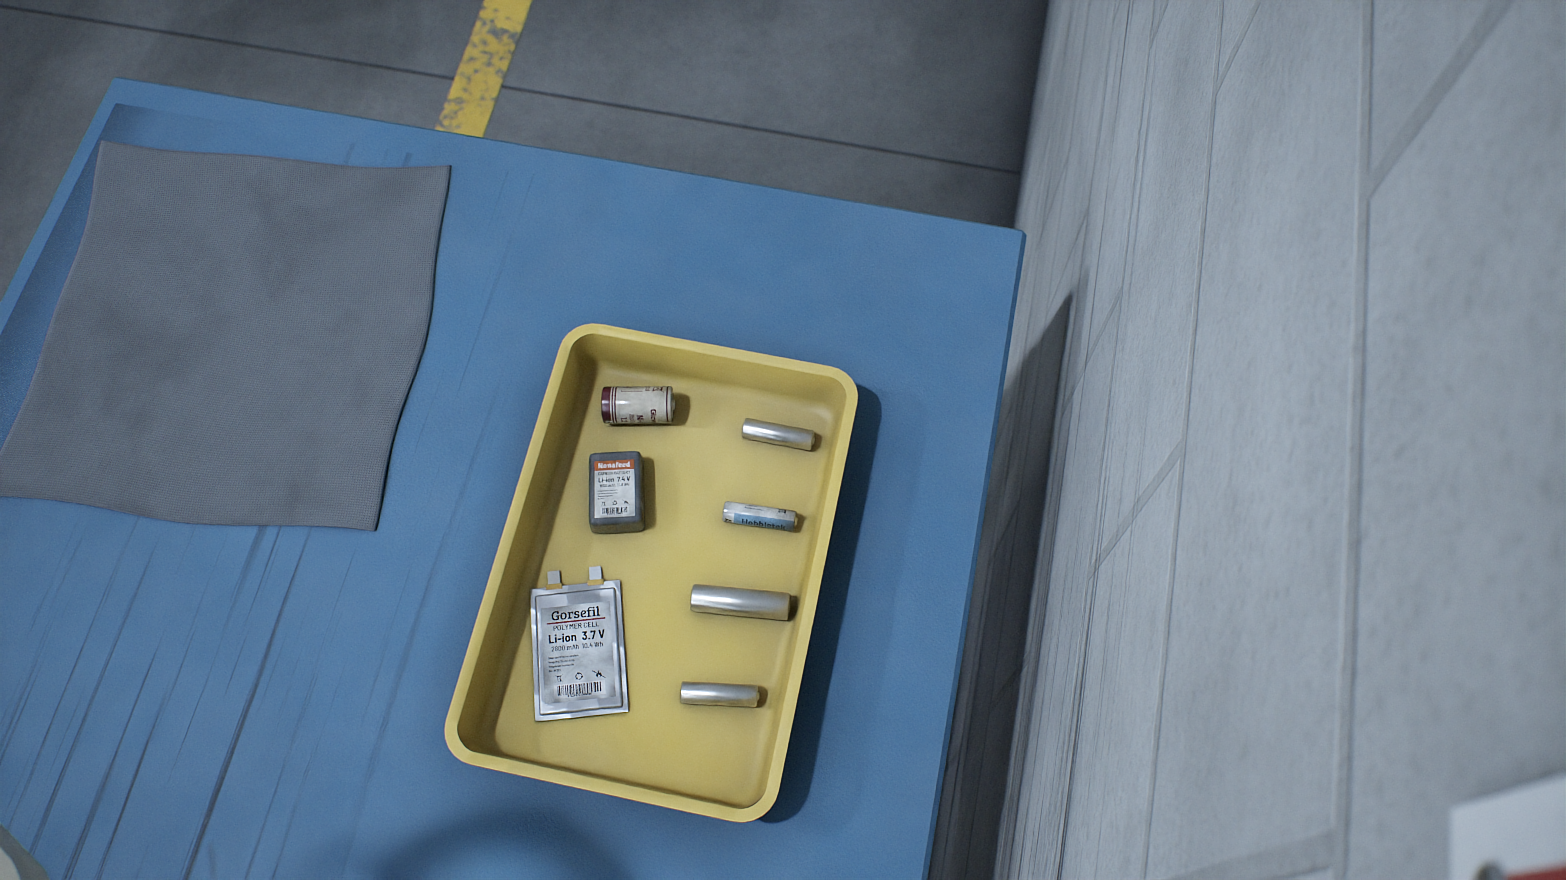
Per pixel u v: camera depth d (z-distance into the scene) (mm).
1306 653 378
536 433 875
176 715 841
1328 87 462
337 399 929
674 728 832
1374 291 378
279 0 2226
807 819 813
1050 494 1008
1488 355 295
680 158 2090
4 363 943
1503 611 266
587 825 813
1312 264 443
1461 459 299
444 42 2187
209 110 1032
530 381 935
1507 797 241
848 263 972
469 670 811
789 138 2105
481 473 907
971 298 960
